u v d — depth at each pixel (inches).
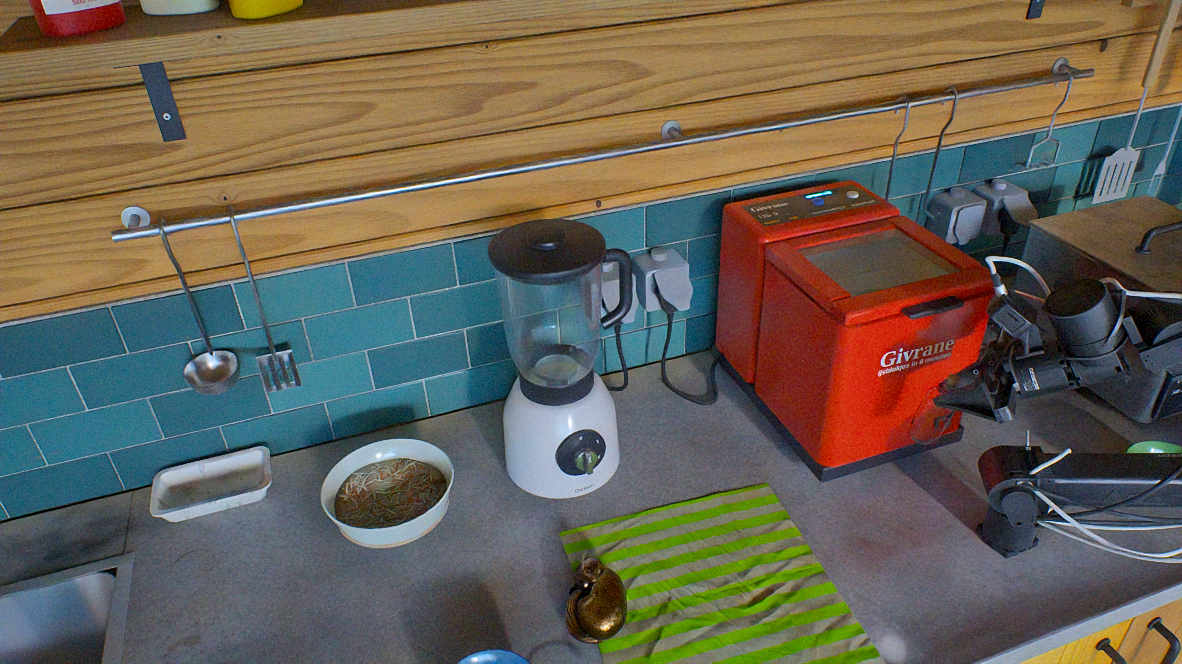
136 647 39.10
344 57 40.52
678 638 38.45
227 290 43.90
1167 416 49.25
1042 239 52.83
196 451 48.17
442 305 48.87
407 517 43.31
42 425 44.22
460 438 50.89
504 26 42.31
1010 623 38.61
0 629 42.66
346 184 43.67
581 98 45.72
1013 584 40.45
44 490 46.17
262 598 41.24
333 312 46.82
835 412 43.45
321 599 41.07
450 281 48.23
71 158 38.61
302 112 41.08
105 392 44.50
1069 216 53.98
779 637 38.32
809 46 48.94
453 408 52.96
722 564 41.99
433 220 46.40
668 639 38.43
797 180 53.07
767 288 46.91
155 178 40.30
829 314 41.61
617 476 47.65
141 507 46.83
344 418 50.52
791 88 50.20
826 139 52.79
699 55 46.82
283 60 39.58
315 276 45.20
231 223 40.13
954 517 44.19
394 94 42.16
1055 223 53.22
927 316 41.84
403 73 41.78
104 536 45.08
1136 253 49.63
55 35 31.54
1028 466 40.01
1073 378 36.45
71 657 45.10
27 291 40.94
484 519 45.19
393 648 38.59
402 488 44.97
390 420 51.75
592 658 37.80
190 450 48.00
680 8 45.03
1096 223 53.04
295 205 41.09
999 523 41.37
